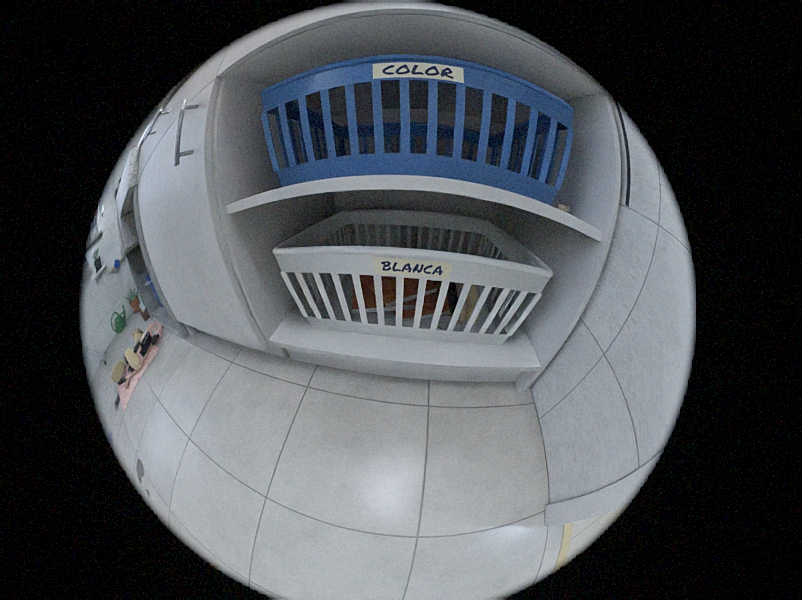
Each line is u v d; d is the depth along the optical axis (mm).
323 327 433
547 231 320
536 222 361
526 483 214
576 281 238
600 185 122
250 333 364
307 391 424
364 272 311
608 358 166
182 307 382
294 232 457
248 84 96
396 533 176
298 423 355
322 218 602
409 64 97
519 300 300
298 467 273
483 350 382
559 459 202
